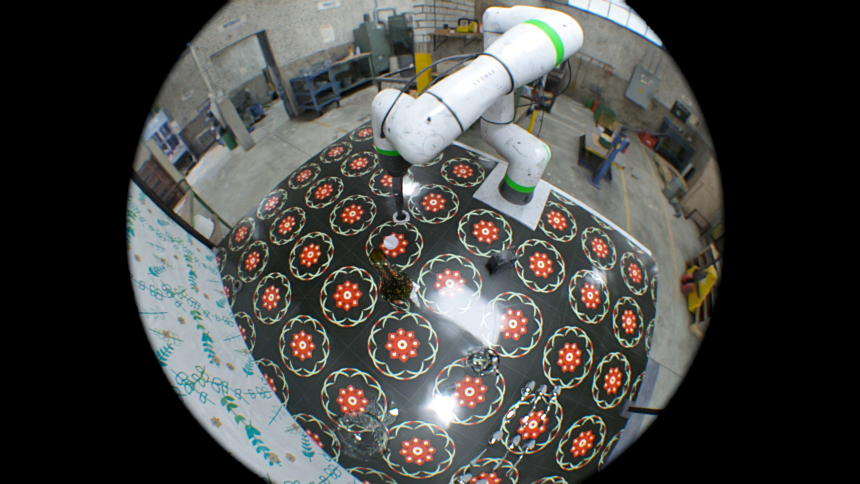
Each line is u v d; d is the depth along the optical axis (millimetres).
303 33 2252
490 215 707
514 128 592
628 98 2565
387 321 517
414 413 369
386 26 3490
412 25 3132
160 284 212
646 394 565
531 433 300
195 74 2092
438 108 277
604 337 418
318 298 553
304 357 445
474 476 240
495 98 299
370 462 273
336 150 1005
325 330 497
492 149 2174
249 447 132
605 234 632
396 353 465
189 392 116
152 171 1166
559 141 2345
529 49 232
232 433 130
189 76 1946
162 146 2112
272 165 2320
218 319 396
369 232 687
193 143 3213
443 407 376
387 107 328
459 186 794
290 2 1557
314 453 248
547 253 608
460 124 298
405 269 605
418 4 868
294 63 2568
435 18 1009
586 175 1932
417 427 345
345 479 211
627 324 419
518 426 320
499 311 517
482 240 651
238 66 3217
